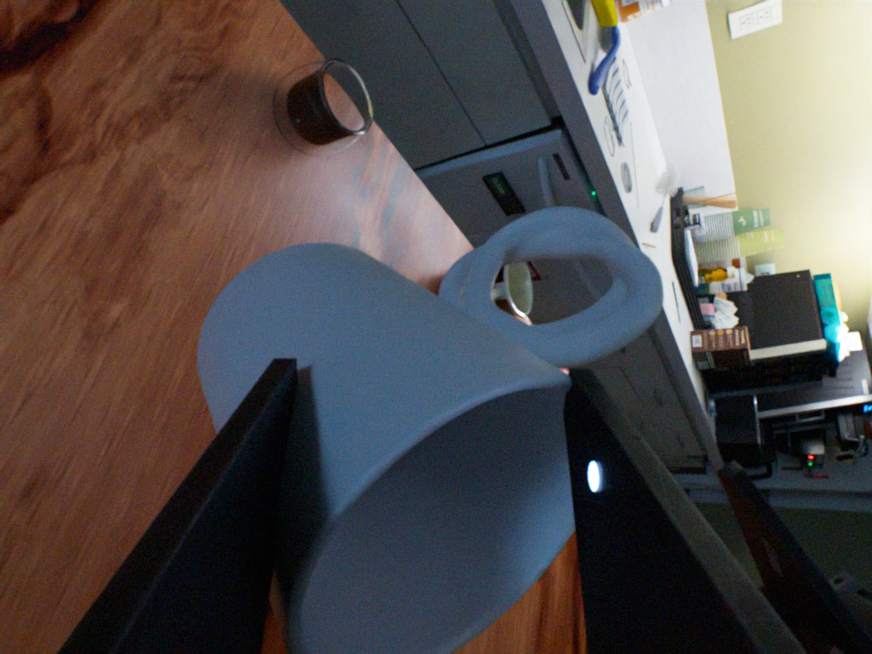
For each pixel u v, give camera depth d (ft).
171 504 0.193
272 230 1.412
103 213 1.042
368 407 0.297
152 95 1.156
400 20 2.650
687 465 8.545
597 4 3.261
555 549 0.448
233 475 0.224
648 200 4.287
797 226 6.024
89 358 0.993
